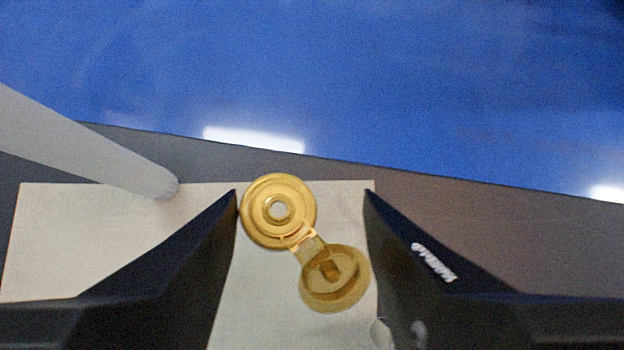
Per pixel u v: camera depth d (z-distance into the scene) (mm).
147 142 271
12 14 1316
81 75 1246
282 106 1183
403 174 256
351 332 235
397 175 256
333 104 1175
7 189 269
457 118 1144
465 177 1103
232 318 241
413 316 87
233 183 260
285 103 1184
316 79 1197
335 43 1221
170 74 1229
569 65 1162
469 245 244
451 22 1216
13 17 1313
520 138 1120
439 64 1186
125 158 190
